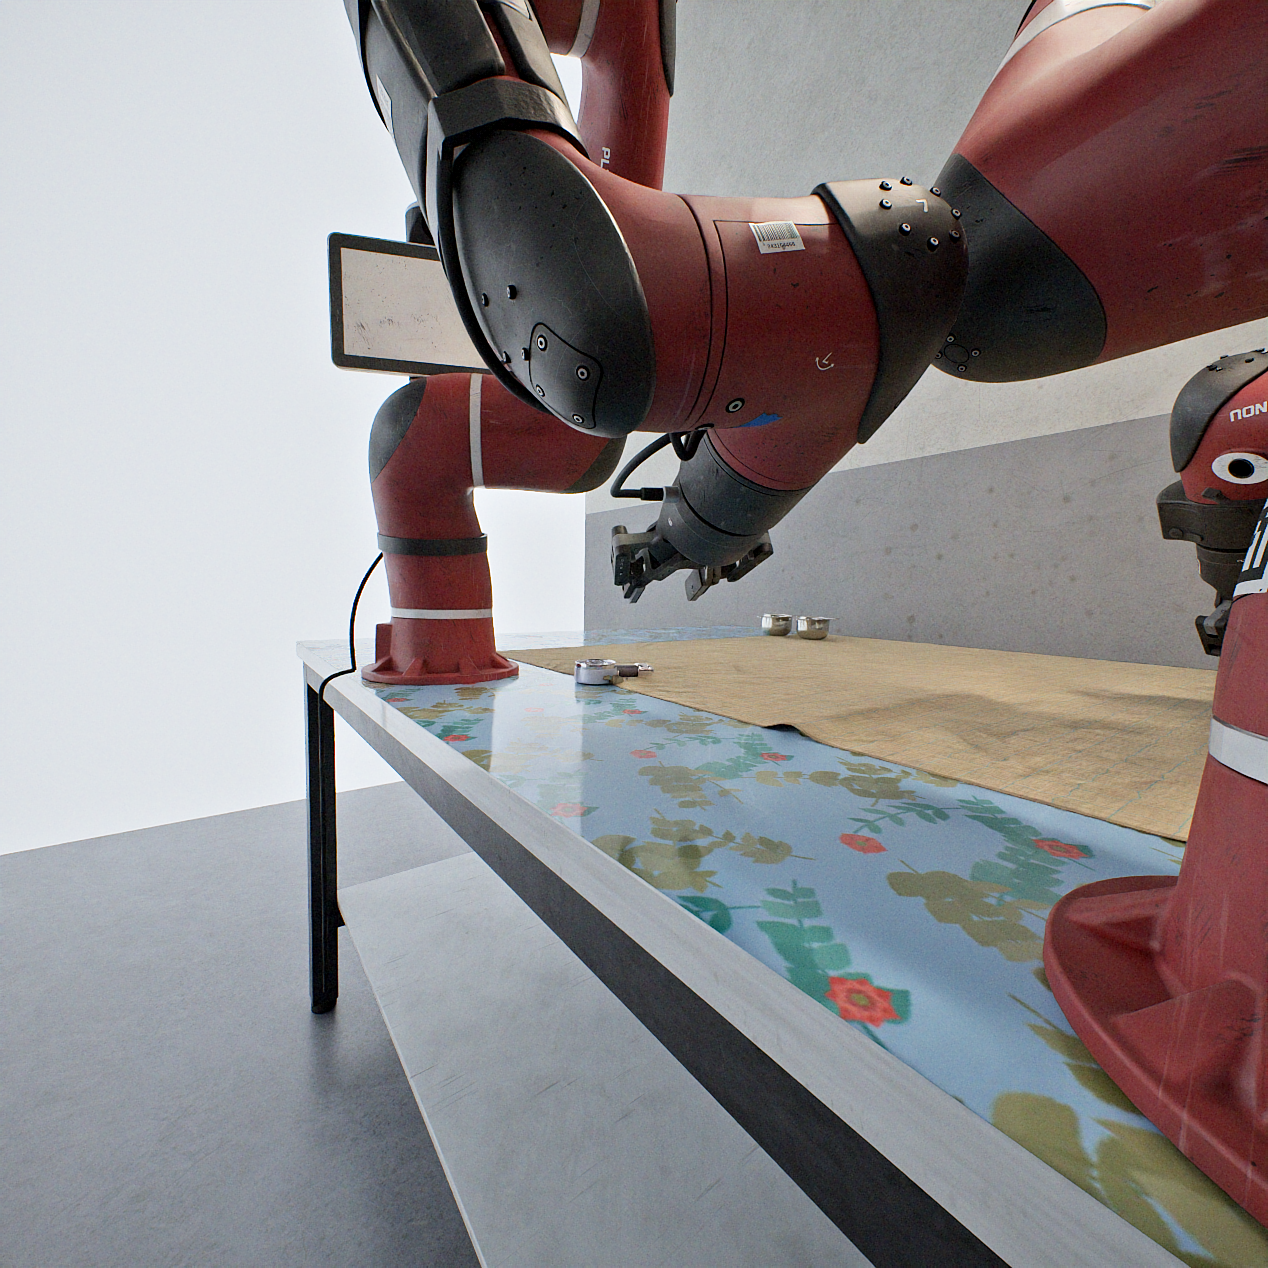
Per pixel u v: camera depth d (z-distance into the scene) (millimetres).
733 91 2078
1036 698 706
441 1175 890
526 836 344
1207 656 1132
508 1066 807
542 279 193
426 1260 783
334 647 1073
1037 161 250
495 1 239
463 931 1110
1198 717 619
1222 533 581
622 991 285
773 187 1945
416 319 736
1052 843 299
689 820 316
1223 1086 140
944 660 1073
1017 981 193
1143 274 240
